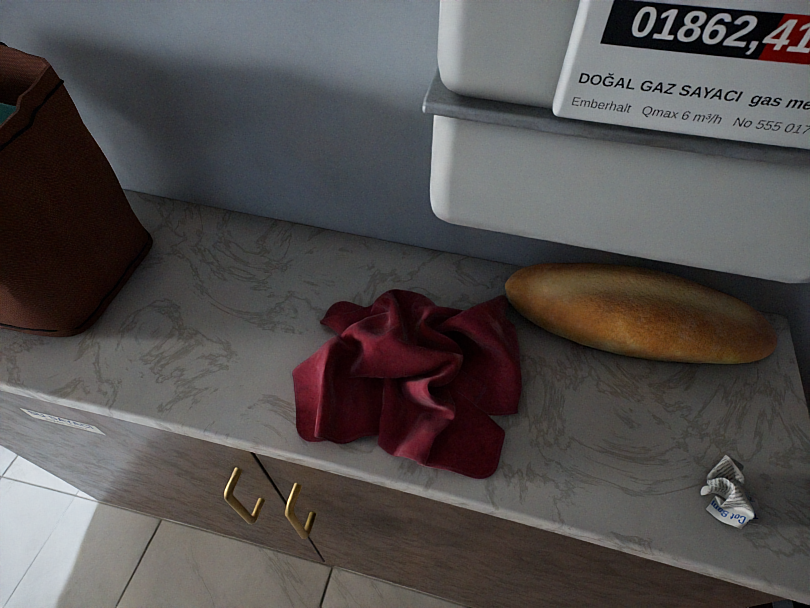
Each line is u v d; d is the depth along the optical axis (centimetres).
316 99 56.6
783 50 26.2
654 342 56.4
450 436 53.9
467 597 105.1
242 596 121.8
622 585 65.7
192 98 60.9
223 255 69.8
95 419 66.1
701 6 25.5
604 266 58.9
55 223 54.3
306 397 57.2
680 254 40.0
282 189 69.2
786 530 49.9
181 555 126.9
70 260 57.5
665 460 53.6
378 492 61.0
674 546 48.9
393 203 66.1
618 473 52.8
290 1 48.9
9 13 58.3
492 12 29.5
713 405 57.3
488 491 51.6
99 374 59.2
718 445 54.6
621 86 29.4
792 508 51.1
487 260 69.5
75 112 54.7
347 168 63.4
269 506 83.3
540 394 57.9
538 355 60.8
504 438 54.8
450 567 85.5
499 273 68.2
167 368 59.7
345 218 70.6
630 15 26.5
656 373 59.5
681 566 49.6
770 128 29.3
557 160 36.0
